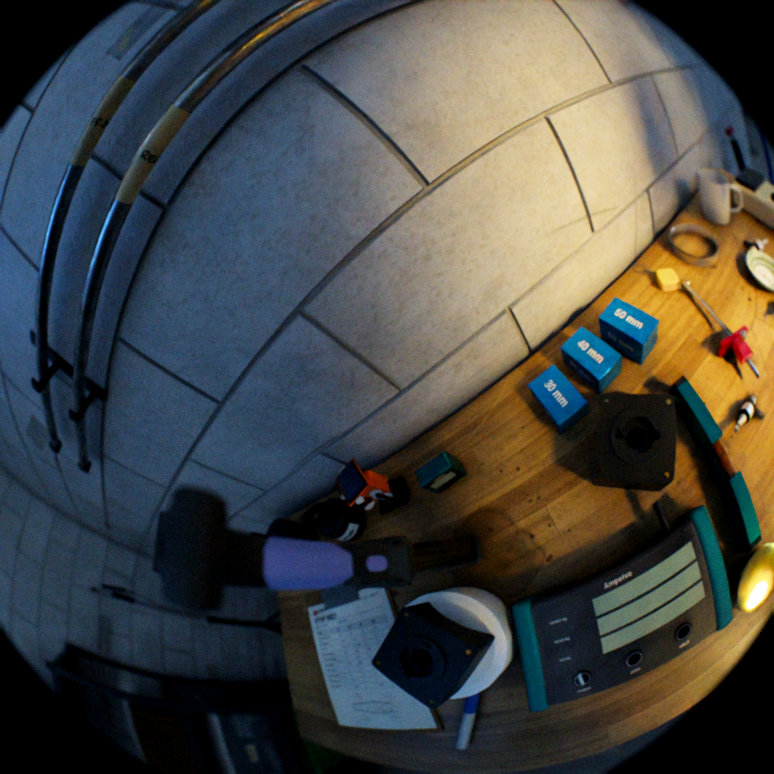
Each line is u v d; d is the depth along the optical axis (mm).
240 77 109
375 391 397
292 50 101
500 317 352
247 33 56
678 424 177
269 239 234
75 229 133
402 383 397
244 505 570
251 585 98
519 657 162
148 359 283
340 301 297
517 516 283
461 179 224
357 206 231
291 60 110
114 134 88
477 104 164
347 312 307
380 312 316
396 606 308
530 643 147
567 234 276
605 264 313
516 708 106
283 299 280
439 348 367
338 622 337
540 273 313
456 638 162
